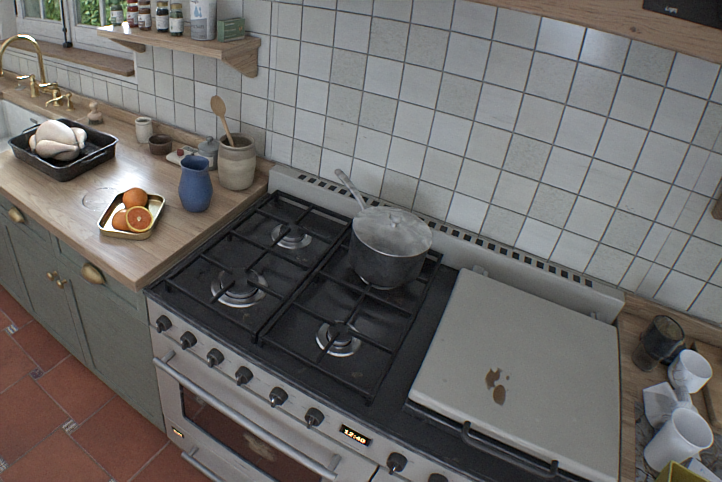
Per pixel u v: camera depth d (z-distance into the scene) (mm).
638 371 689
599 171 823
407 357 868
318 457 883
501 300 890
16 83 2410
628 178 783
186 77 1577
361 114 1198
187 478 1380
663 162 714
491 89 939
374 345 867
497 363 742
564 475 555
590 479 514
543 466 579
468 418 652
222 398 1044
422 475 697
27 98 2180
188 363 1079
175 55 1572
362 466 796
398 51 1061
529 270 958
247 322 981
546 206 937
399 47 1055
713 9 313
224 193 1387
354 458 802
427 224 1132
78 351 1673
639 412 607
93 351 1569
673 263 746
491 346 781
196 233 1210
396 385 808
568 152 862
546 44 818
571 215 900
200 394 985
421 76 1045
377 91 1140
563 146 866
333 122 1266
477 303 890
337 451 829
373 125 1186
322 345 911
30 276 1707
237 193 1387
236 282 1064
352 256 1060
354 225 1056
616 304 820
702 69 604
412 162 1149
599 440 555
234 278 1076
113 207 1309
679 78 643
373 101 1159
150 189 1410
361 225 1048
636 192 774
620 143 772
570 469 536
